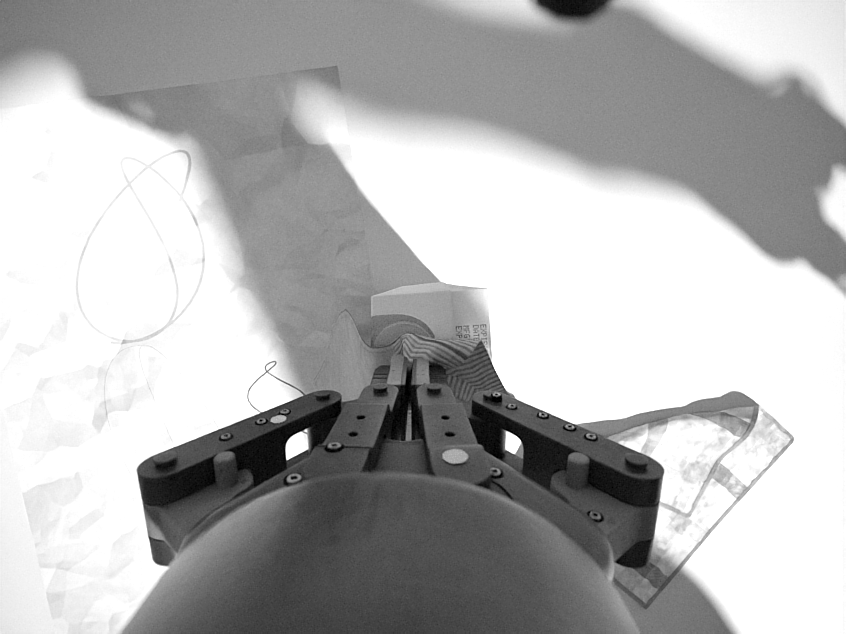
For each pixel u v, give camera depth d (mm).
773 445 375
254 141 333
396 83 336
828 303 372
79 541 347
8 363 333
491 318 354
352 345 239
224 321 341
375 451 104
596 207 353
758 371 372
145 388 341
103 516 346
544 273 354
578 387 363
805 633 393
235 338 343
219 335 342
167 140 329
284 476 100
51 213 327
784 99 356
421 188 343
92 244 331
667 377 367
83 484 343
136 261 334
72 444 341
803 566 388
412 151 341
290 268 341
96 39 321
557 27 341
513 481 98
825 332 373
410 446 113
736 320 368
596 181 352
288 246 340
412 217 344
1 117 320
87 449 342
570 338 360
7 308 330
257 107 331
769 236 364
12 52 318
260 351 344
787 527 384
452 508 51
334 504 50
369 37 333
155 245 334
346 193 340
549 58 342
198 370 343
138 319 337
